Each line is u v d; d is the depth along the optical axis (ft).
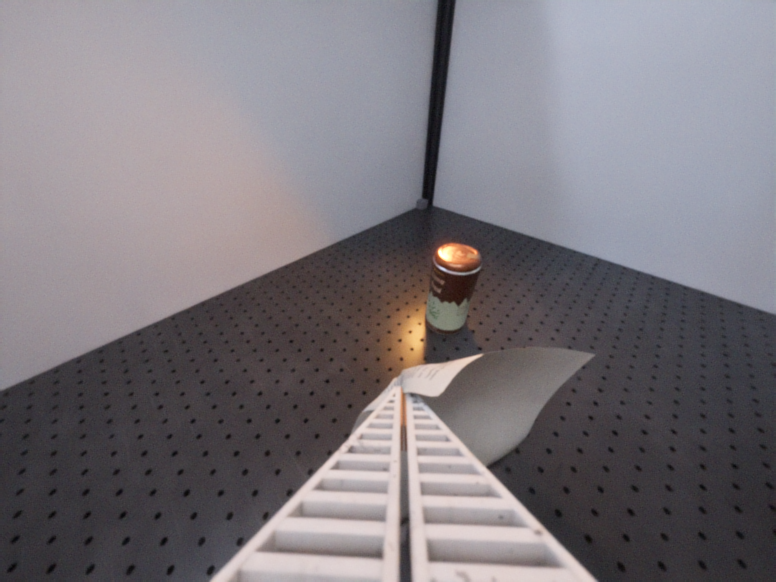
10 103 0.819
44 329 1.116
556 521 0.758
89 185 1.023
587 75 1.502
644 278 1.701
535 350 0.605
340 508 0.211
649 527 0.743
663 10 1.218
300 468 0.872
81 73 0.890
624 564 0.686
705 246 1.492
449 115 2.186
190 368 1.189
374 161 2.029
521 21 1.591
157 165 1.141
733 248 1.418
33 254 0.998
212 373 1.167
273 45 1.241
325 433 0.960
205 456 0.903
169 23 0.980
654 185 1.523
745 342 1.271
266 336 1.338
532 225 2.134
